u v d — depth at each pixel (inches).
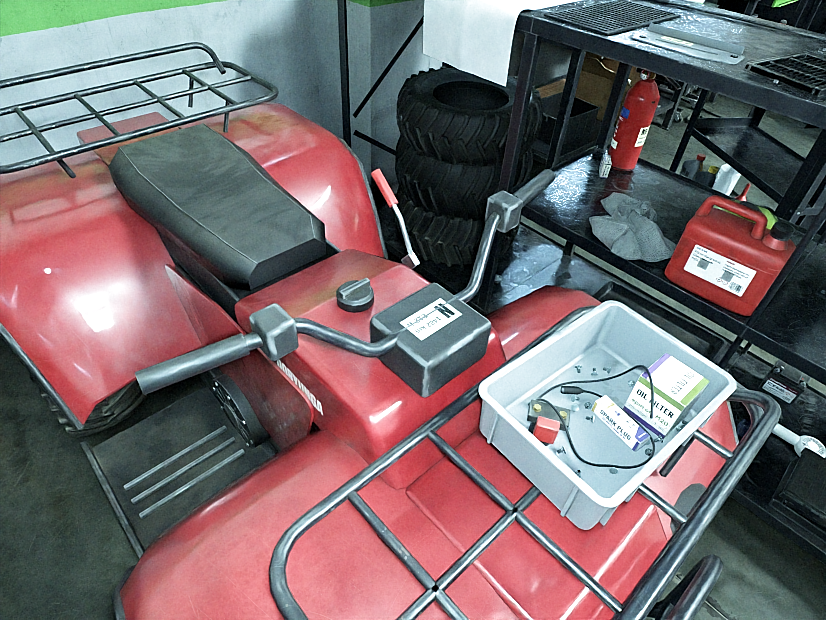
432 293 34.28
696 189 72.27
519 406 33.39
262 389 45.77
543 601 28.58
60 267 49.72
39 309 48.80
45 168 58.51
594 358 36.71
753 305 51.79
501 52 57.91
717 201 51.21
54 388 50.64
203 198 49.35
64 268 49.90
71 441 69.07
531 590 28.97
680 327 81.25
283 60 95.45
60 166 59.00
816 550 56.18
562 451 30.81
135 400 65.31
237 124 68.63
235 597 28.14
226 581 28.72
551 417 29.96
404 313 32.77
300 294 41.16
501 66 58.79
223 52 87.30
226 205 48.46
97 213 53.09
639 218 61.47
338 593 28.50
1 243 48.90
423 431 31.81
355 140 102.23
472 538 30.94
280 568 25.64
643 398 31.71
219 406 60.61
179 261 53.12
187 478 53.84
